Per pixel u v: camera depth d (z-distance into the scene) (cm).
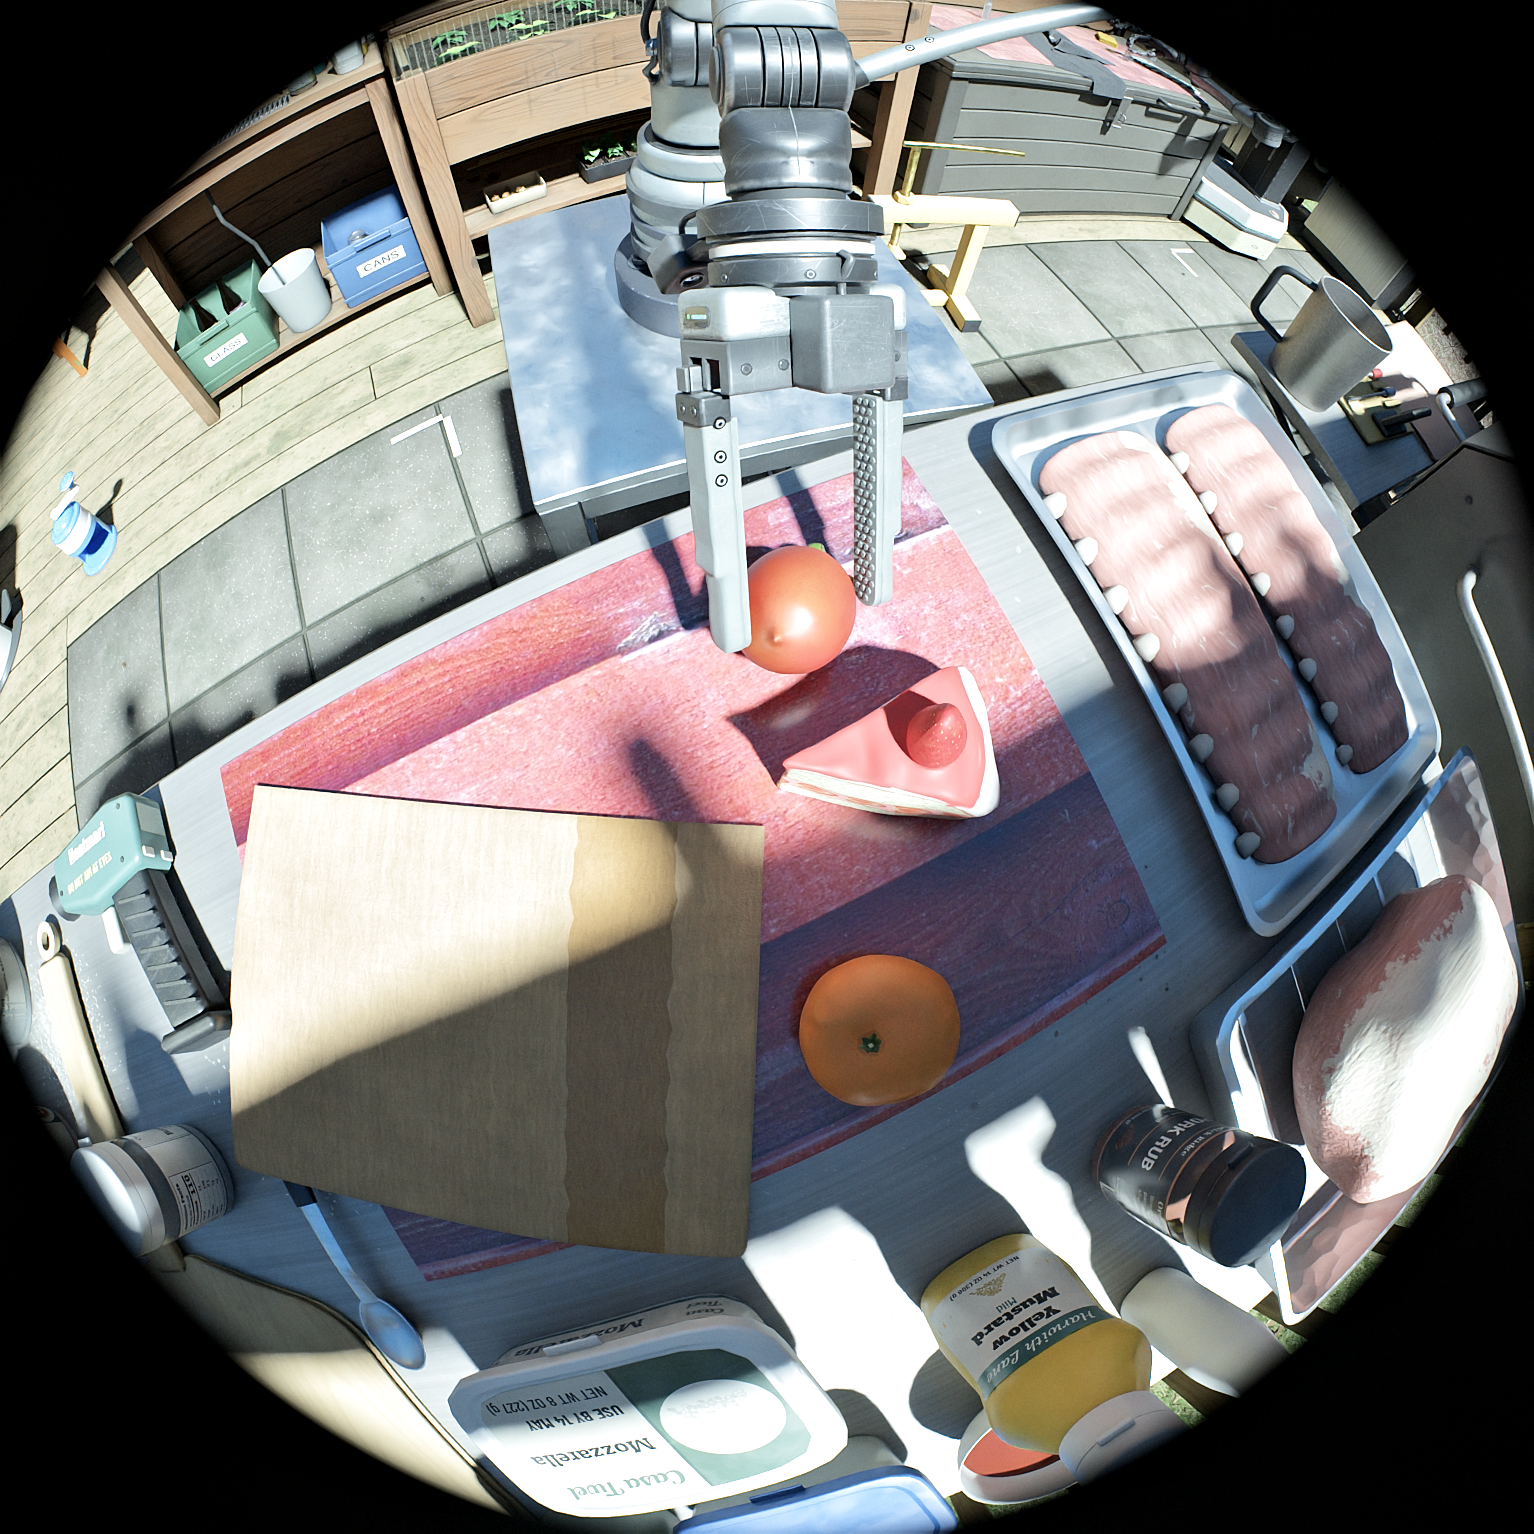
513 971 31.7
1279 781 33.8
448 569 134.1
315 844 32.5
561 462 54.5
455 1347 26.6
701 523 27.3
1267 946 34.1
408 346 149.5
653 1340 22.9
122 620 128.7
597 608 36.6
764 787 34.8
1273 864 35.2
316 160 114.6
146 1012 29.8
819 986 29.8
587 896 32.7
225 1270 25.4
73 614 128.4
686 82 32.5
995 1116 31.6
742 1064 31.2
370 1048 30.1
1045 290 163.5
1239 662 34.7
